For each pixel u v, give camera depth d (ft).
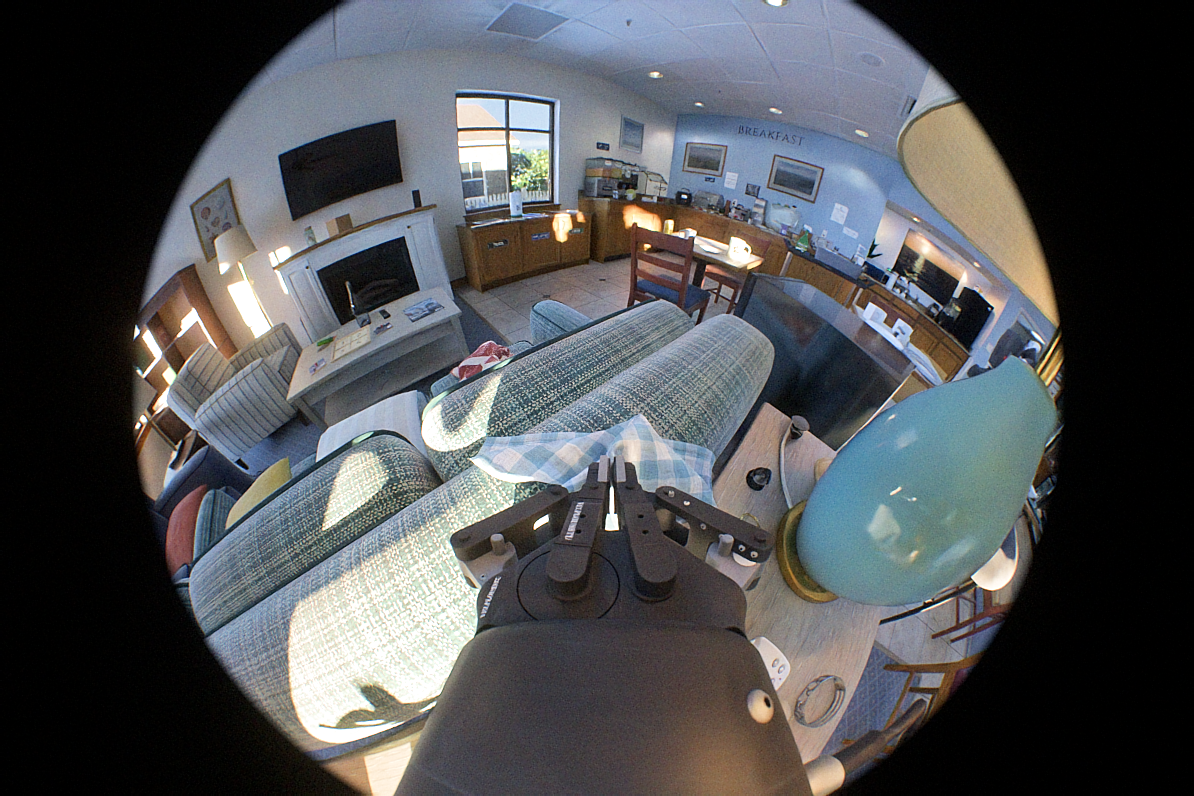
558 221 8.243
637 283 5.037
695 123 9.082
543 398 0.867
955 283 4.170
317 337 4.685
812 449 1.024
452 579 0.419
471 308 7.168
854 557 0.339
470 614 0.385
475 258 7.031
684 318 1.347
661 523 0.355
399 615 0.329
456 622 0.365
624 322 1.207
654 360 1.034
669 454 0.624
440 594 0.390
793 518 0.720
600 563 0.234
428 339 3.952
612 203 8.944
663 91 6.626
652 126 9.142
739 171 9.398
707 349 1.111
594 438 0.639
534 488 0.598
